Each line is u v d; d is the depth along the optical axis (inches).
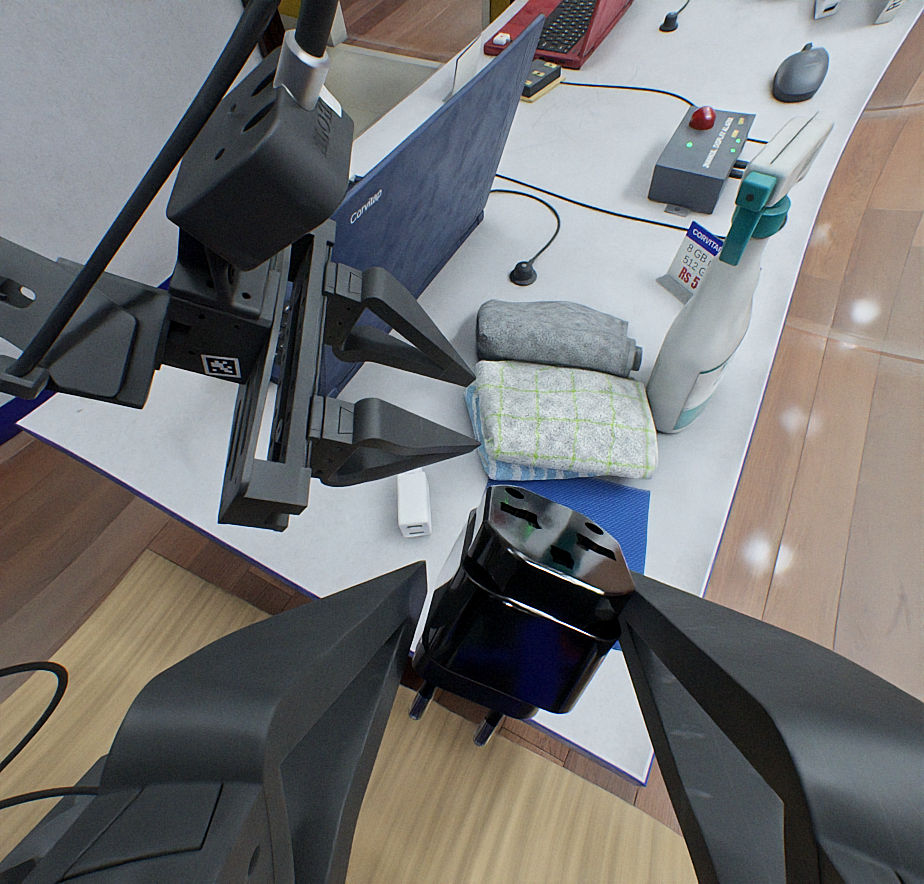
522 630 4.26
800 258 25.88
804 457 54.97
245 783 2.58
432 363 11.23
